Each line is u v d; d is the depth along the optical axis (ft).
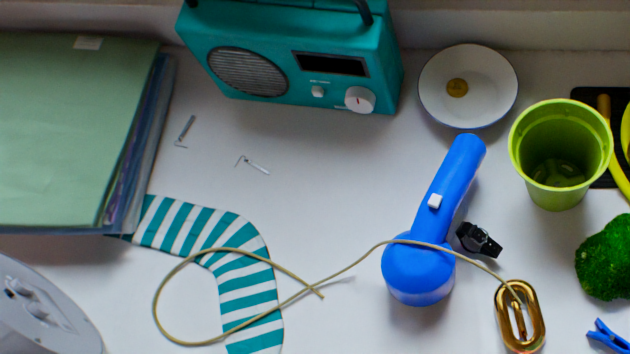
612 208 1.871
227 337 1.703
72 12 1.930
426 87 1.955
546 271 1.794
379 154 1.934
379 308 1.748
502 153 1.939
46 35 1.904
